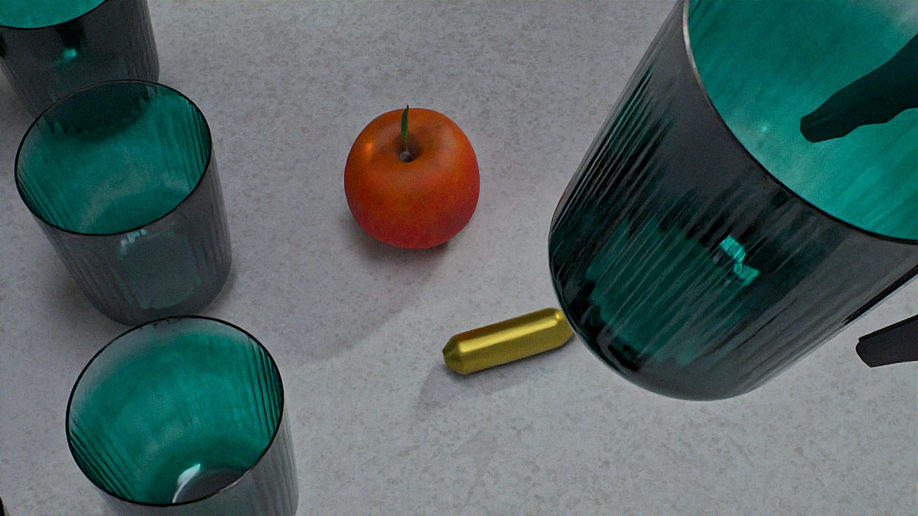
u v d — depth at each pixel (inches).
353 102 30.72
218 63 31.43
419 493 26.34
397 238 27.63
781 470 26.16
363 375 27.57
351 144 30.19
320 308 28.33
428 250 28.83
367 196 27.23
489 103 30.50
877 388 26.84
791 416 26.66
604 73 30.71
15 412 27.60
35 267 29.16
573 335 27.73
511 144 29.96
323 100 30.79
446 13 31.75
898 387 26.82
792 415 26.67
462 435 26.85
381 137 27.52
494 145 29.97
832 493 25.90
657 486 26.15
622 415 26.86
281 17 31.96
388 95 30.75
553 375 27.34
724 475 26.18
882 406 26.66
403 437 26.90
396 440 26.88
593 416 26.89
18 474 26.97
